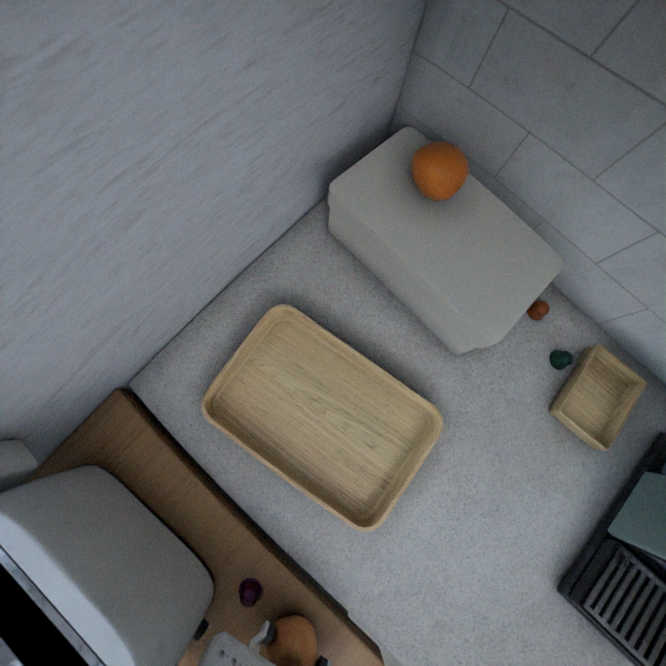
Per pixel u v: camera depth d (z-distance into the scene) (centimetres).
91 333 38.0
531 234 47.4
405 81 50.0
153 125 25.4
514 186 50.3
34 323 29.9
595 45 31.7
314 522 49.6
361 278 58.3
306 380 53.8
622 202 40.1
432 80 46.7
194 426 52.4
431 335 56.4
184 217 36.9
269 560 46.5
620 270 46.8
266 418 52.4
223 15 22.8
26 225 22.9
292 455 51.2
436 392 54.3
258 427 52.1
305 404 53.0
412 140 50.6
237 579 45.8
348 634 44.3
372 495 50.1
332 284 58.0
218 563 46.2
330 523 49.6
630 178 37.6
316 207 61.2
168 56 22.1
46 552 29.4
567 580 46.6
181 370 54.3
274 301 57.2
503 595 47.5
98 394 49.0
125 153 25.3
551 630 46.5
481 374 55.1
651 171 35.7
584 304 56.4
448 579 47.9
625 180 38.1
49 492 35.3
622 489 50.4
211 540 46.9
